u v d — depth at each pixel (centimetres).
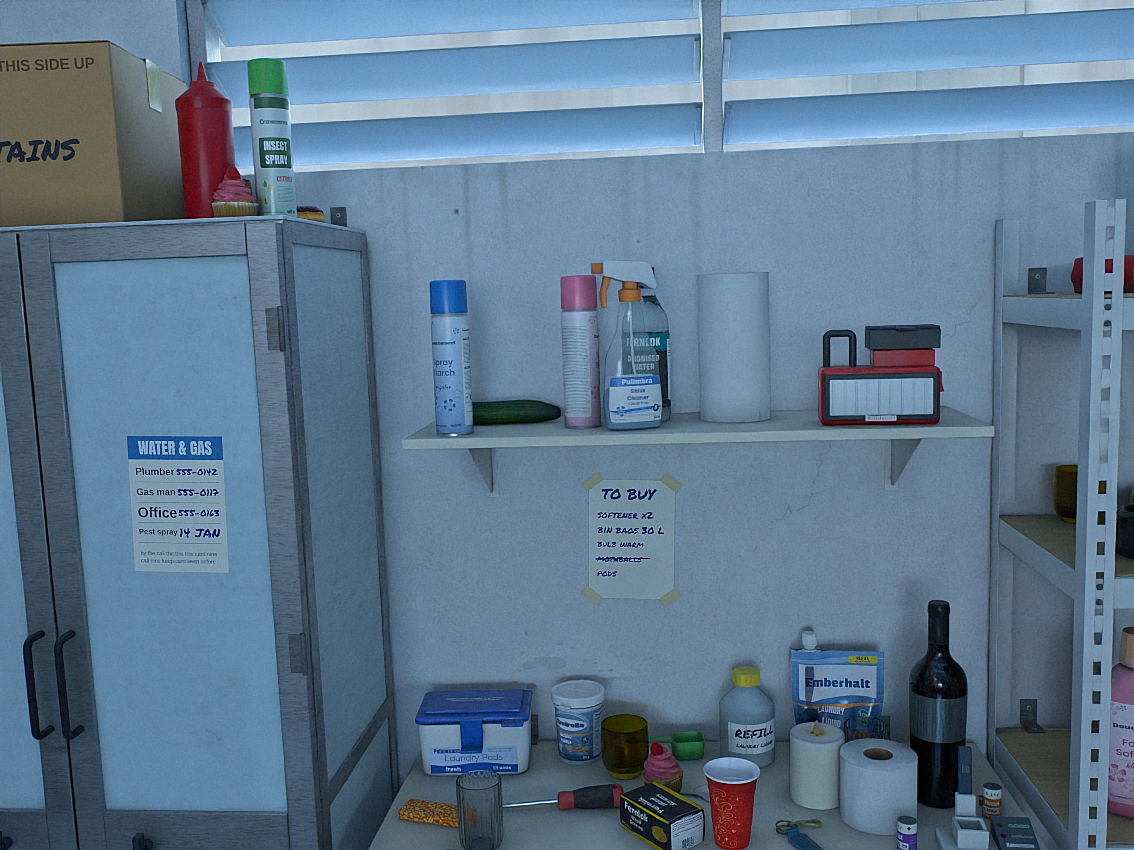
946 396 176.7
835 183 174.0
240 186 151.6
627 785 171.2
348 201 181.9
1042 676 181.2
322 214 169.9
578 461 184.0
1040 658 180.9
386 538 189.0
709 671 186.6
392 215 181.5
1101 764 140.6
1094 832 141.9
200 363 143.4
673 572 184.7
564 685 183.3
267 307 140.7
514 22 185.0
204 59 184.5
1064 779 161.5
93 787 152.2
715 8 175.5
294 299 145.0
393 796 190.6
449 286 158.8
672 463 182.5
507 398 183.7
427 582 189.4
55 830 153.7
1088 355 135.0
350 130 183.3
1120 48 175.5
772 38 174.6
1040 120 178.4
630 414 159.7
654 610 186.1
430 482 186.9
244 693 149.0
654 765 166.3
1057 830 150.5
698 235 177.1
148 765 151.9
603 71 182.5
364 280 179.2
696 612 185.5
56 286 143.9
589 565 186.0
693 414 177.7
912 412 154.5
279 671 147.2
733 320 163.1
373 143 186.8
